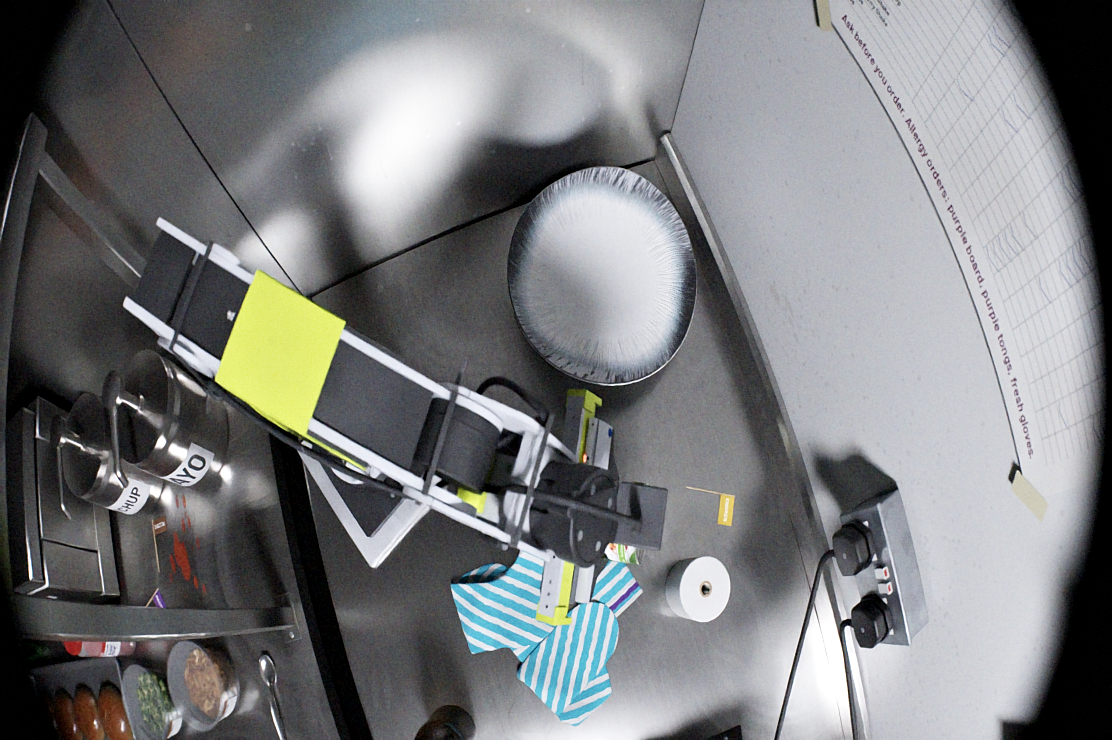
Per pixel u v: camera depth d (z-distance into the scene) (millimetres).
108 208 427
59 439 484
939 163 305
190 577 677
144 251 518
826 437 605
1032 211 218
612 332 731
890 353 445
